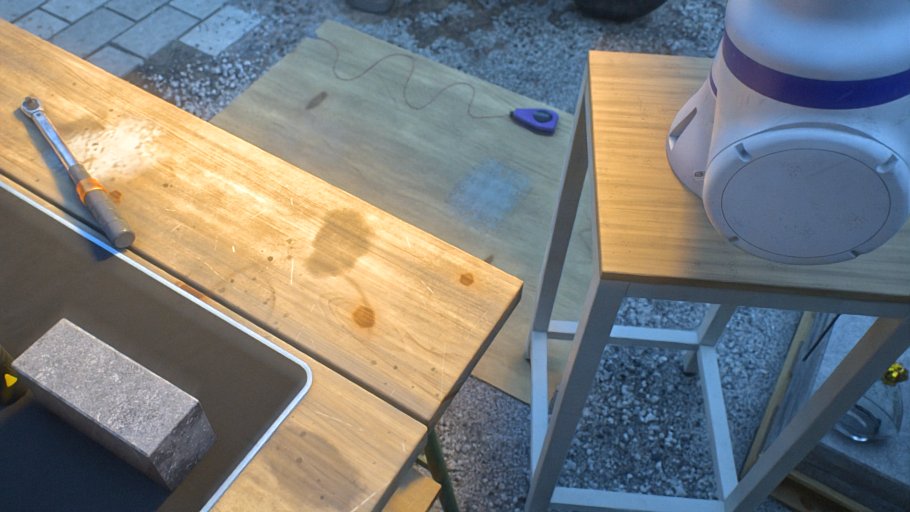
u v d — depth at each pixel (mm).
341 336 806
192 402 661
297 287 843
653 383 1691
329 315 822
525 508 1457
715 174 637
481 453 1567
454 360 792
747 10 582
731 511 1340
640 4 2435
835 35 538
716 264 846
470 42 2430
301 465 717
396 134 2151
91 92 1032
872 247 641
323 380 773
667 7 2588
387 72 2320
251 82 2276
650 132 977
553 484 1301
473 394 1657
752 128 609
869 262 855
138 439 639
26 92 1028
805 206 631
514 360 1704
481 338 810
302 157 2081
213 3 2516
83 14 2456
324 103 2222
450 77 2316
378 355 793
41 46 1090
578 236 1938
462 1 2569
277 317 818
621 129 979
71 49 2344
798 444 1119
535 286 1835
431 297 841
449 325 819
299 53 2361
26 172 937
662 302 1827
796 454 1144
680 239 867
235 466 710
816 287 831
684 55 2419
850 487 1387
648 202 901
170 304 819
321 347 797
